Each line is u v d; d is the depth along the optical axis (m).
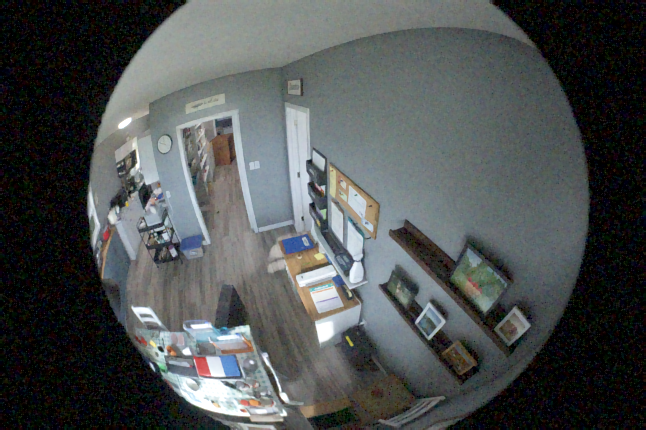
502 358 0.447
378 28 0.704
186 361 0.883
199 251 3.149
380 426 0.873
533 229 0.420
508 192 0.504
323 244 1.935
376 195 1.237
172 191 2.655
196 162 3.937
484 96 0.489
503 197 0.526
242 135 2.857
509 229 0.515
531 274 0.418
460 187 0.694
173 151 2.414
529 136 0.380
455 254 0.766
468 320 0.699
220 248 3.279
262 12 0.419
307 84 1.839
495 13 0.161
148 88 0.850
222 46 0.727
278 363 1.743
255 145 3.018
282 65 2.418
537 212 0.401
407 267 1.092
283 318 2.295
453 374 0.629
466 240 0.704
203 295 2.399
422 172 0.864
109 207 2.112
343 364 1.787
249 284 2.707
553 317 0.240
